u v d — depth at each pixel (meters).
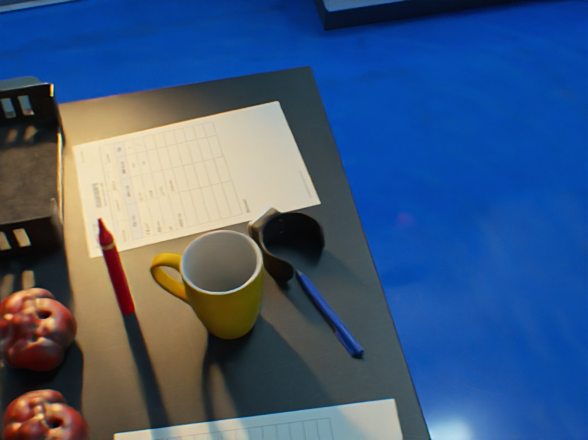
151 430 0.929
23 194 1.165
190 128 1.242
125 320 1.026
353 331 1.002
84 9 2.911
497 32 2.731
